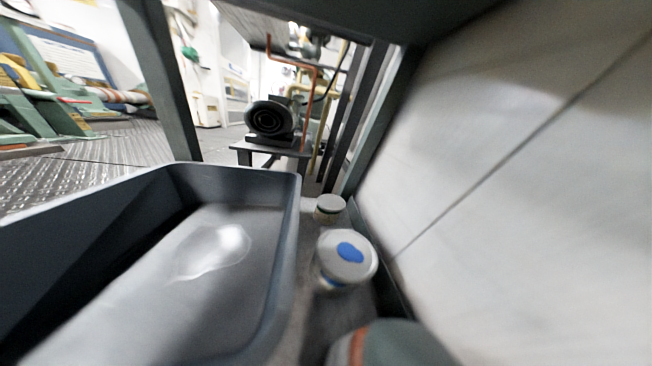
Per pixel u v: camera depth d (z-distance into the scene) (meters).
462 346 0.126
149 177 0.236
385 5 0.164
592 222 0.082
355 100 0.399
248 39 0.471
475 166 0.143
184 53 1.382
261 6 0.286
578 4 0.102
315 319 0.184
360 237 0.231
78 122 0.883
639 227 0.071
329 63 1.730
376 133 0.310
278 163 1.094
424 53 0.235
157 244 0.231
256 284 0.205
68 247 0.158
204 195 0.329
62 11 1.314
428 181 0.191
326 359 0.147
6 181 0.503
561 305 0.086
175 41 1.497
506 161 0.124
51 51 1.200
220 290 0.191
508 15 0.142
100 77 1.497
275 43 0.462
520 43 0.129
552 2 0.115
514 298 0.104
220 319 0.166
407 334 0.090
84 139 0.906
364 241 0.225
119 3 0.176
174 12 1.310
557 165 0.097
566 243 0.089
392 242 0.233
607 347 0.072
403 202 0.228
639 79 0.078
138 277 0.188
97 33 1.413
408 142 0.244
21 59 0.864
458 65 0.183
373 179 0.334
